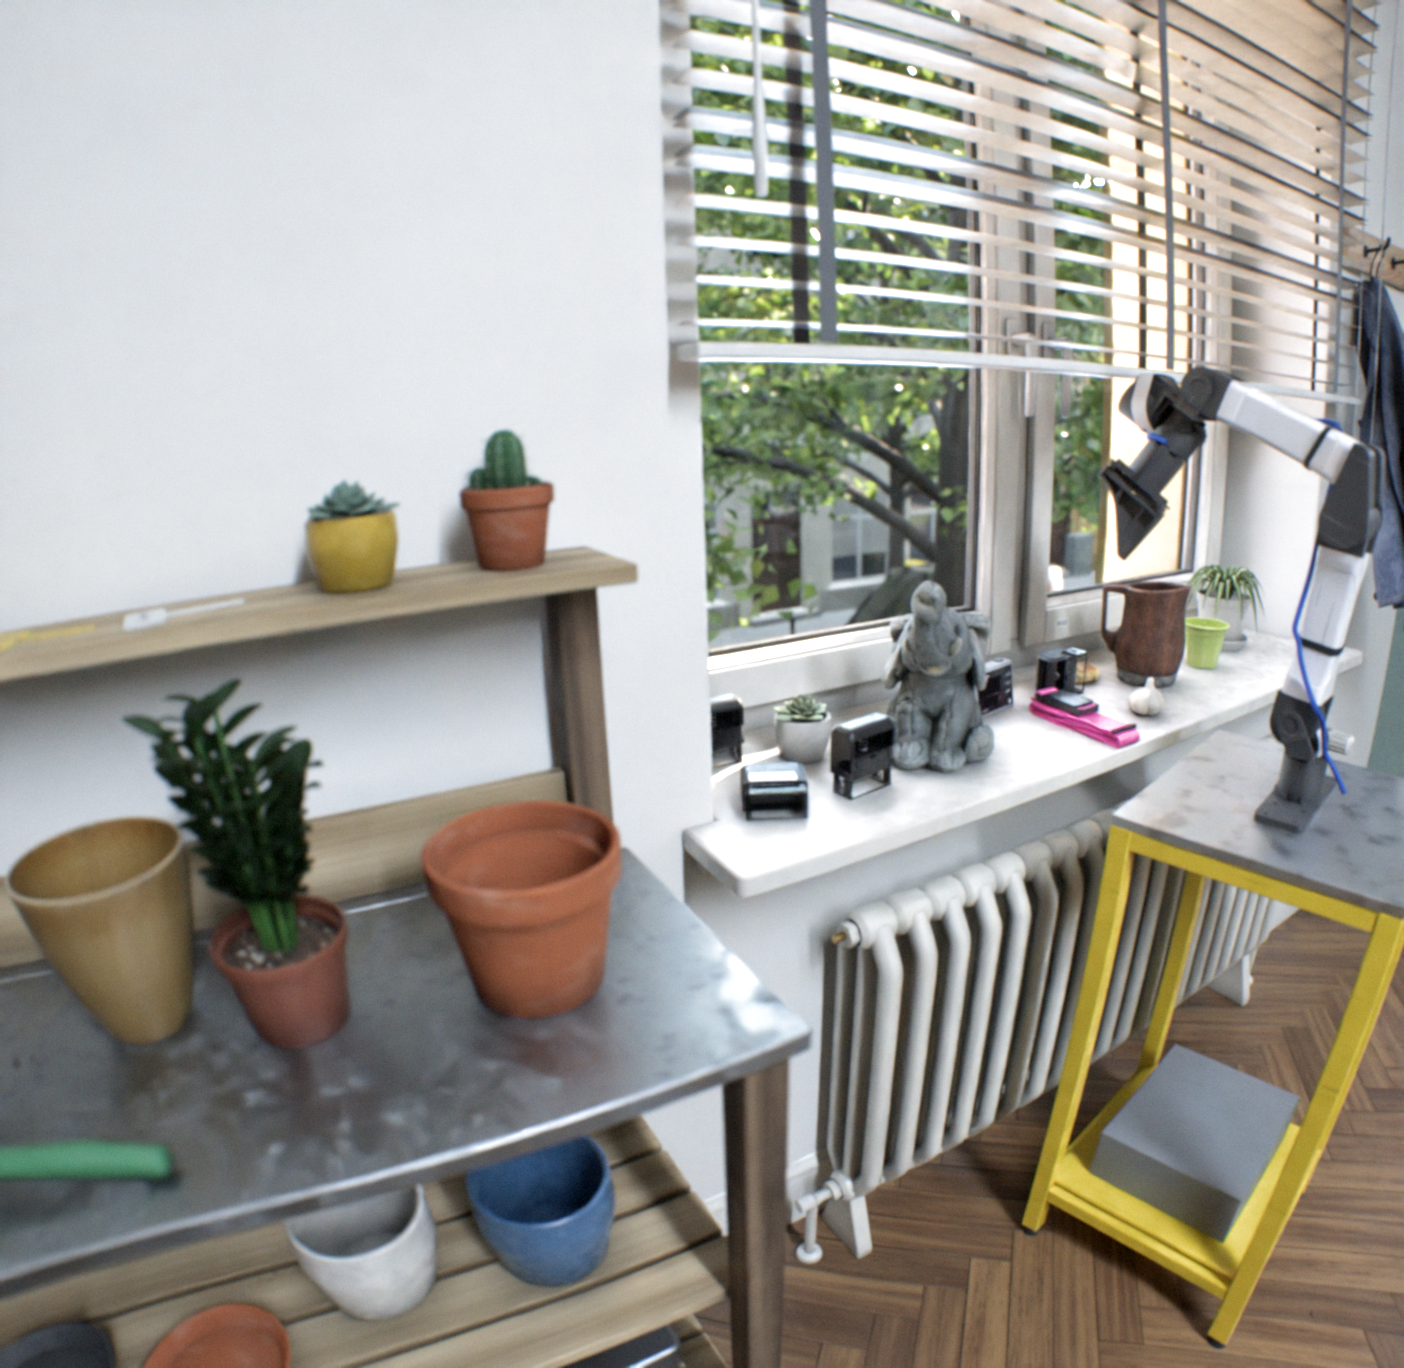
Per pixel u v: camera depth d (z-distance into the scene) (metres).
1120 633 1.491
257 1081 0.563
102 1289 0.709
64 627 0.622
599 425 0.871
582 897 0.621
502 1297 0.759
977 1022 1.205
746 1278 0.719
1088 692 1.457
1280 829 0.955
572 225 0.803
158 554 0.696
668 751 1.004
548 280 0.807
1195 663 1.564
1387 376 1.501
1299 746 0.973
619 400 0.874
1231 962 1.670
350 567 0.676
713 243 0.844
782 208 0.861
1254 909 1.622
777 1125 0.668
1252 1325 1.028
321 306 0.713
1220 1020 1.734
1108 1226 1.131
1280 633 1.781
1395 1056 1.516
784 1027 0.642
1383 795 1.011
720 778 1.174
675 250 0.860
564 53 0.747
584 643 0.859
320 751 0.812
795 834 1.013
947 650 1.103
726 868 0.949
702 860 1.000
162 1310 0.695
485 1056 0.610
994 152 1.283
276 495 0.737
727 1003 0.673
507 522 0.734
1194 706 1.366
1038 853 1.229
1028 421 1.472
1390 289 1.660
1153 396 1.070
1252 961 1.830
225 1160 0.484
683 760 1.016
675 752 1.009
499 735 0.901
